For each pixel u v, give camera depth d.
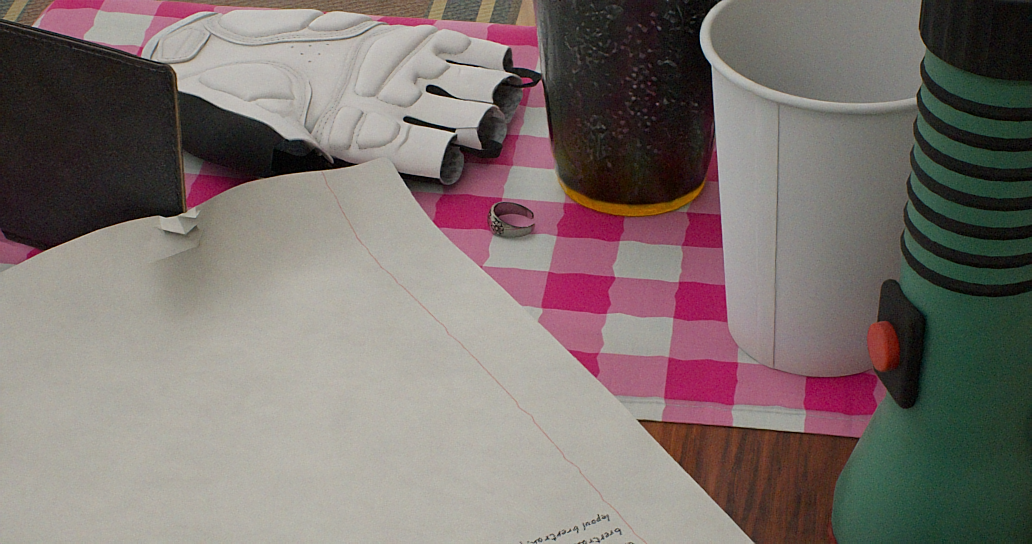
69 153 0.833
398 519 0.742
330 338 0.821
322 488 0.755
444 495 0.752
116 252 0.831
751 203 0.773
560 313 0.835
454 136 0.905
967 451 0.679
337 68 0.935
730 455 0.771
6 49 0.821
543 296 0.844
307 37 0.953
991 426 0.674
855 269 0.775
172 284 0.835
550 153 0.925
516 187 0.904
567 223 0.884
